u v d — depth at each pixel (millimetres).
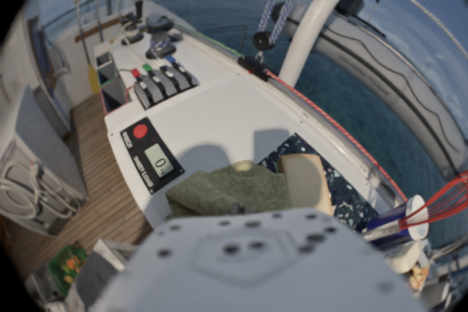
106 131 1216
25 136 256
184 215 247
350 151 464
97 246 279
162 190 286
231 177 312
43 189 407
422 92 661
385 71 808
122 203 933
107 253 281
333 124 484
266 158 370
